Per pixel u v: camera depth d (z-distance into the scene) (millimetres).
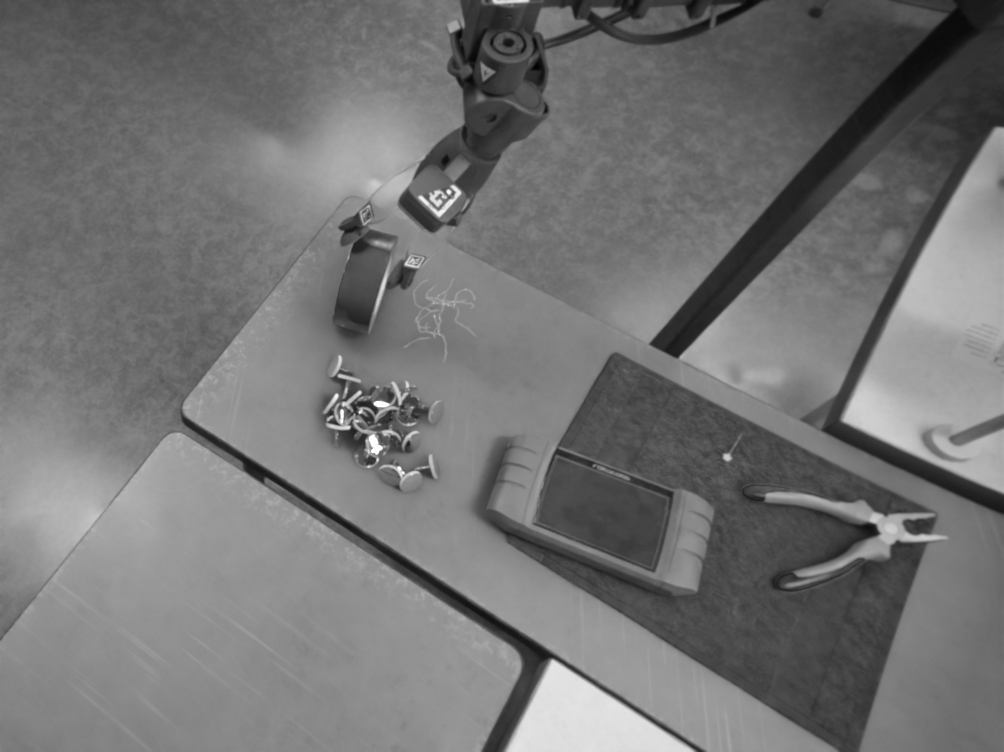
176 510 988
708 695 902
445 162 846
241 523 981
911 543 962
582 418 1039
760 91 2277
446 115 2247
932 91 852
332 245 1160
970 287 1104
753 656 916
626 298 1992
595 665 914
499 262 2038
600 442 1025
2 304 1980
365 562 961
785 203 1020
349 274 994
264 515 986
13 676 907
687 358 1921
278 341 1092
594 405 1047
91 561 961
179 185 2142
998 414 1026
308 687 902
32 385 1885
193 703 894
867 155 927
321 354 1083
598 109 2254
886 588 950
